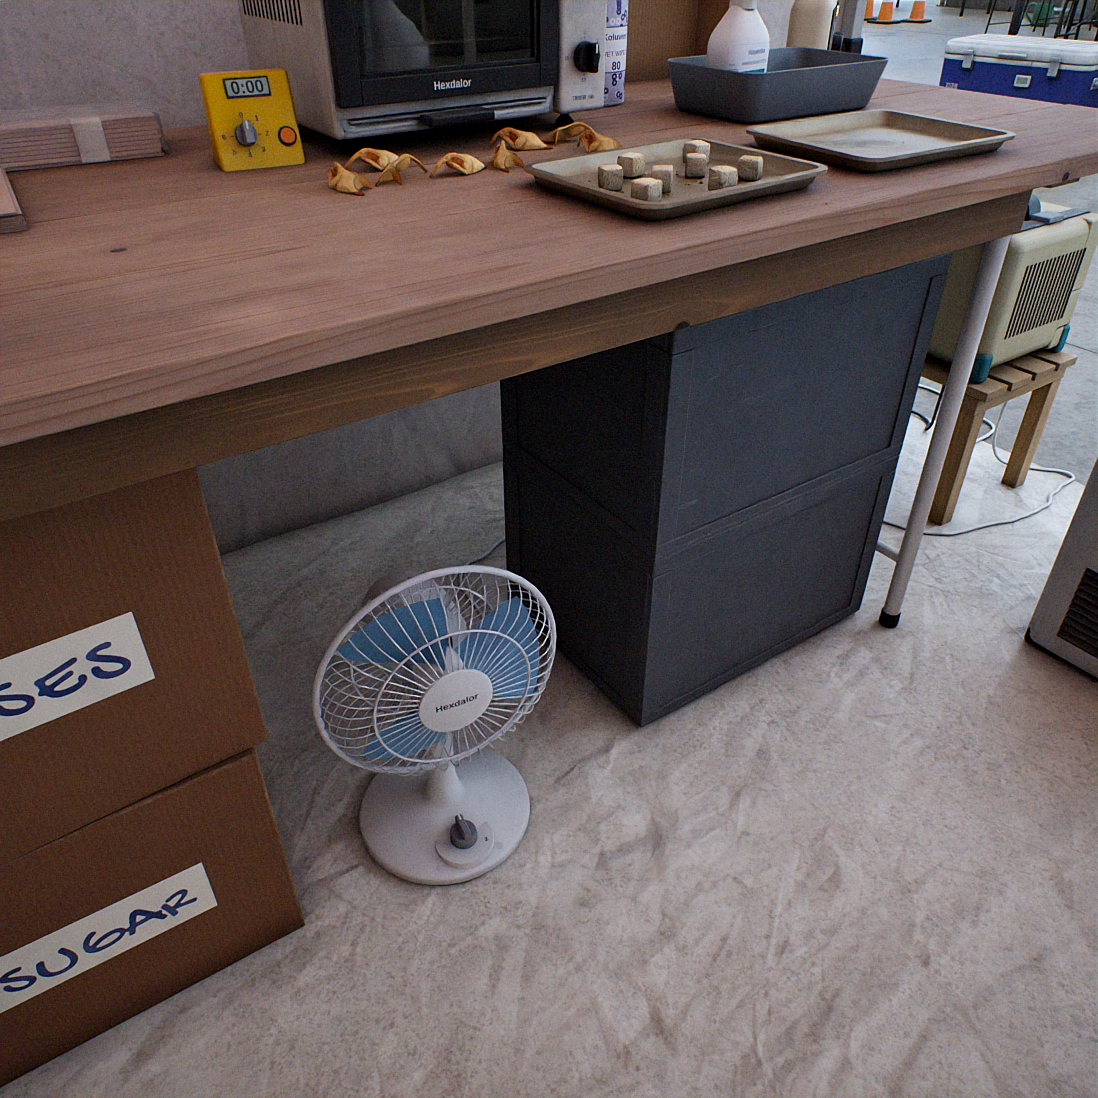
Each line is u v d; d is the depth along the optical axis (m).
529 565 1.332
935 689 1.275
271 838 0.883
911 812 1.099
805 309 0.977
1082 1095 0.834
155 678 0.725
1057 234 1.401
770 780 1.143
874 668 1.313
